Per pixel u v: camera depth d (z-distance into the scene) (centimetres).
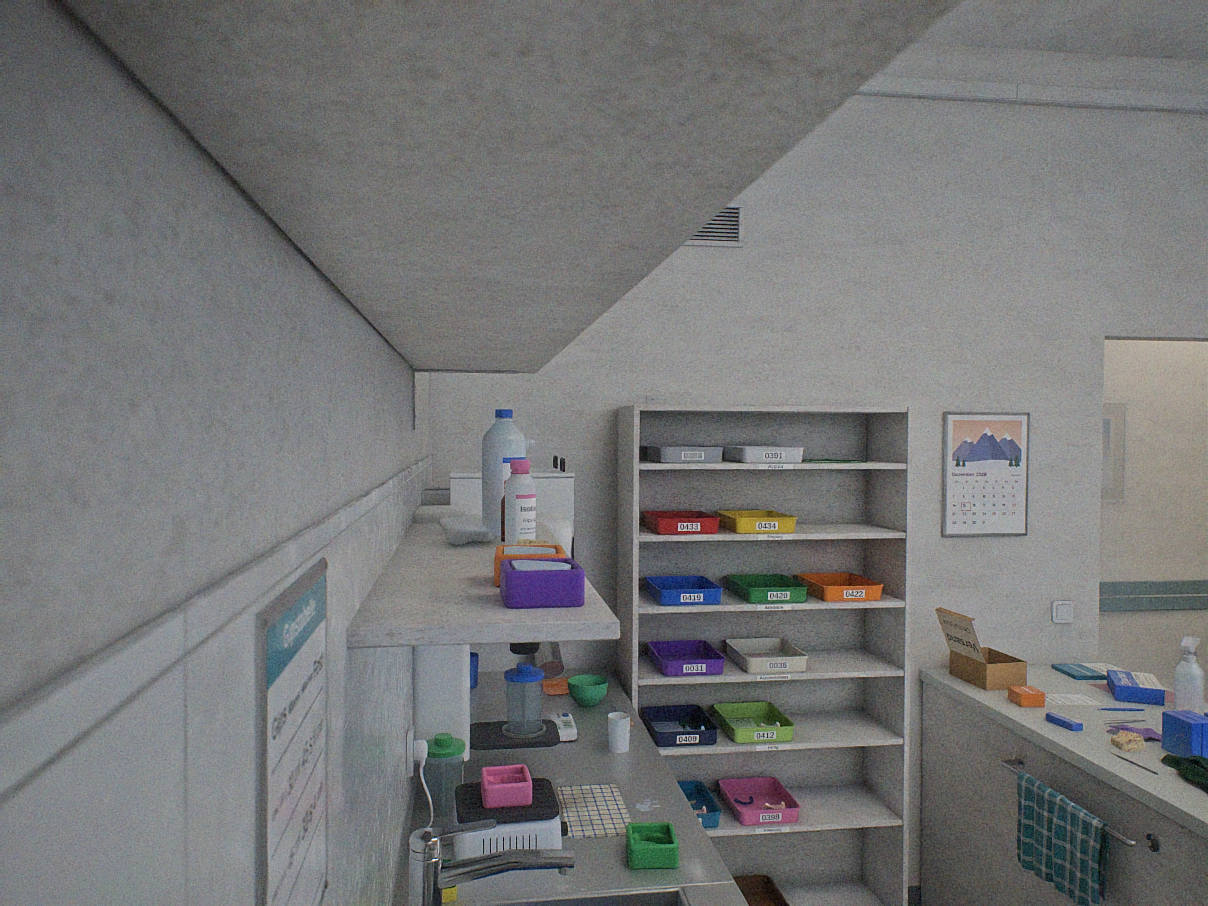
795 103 36.7
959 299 311.4
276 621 55.4
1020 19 289.3
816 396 304.7
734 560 300.7
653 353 296.0
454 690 192.3
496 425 167.5
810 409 273.5
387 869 134.1
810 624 305.3
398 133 40.7
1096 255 318.5
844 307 305.3
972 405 313.2
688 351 297.7
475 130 40.2
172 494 40.3
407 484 173.4
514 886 154.5
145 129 37.1
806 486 303.7
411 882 124.2
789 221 301.5
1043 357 316.6
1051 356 317.1
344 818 88.3
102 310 32.8
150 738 34.9
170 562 40.1
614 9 28.6
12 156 26.5
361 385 109.1
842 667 283.1
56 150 29.2
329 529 78.4
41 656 28.2
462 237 62.5
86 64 31.5
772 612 303.2
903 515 280.7
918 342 309.6
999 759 267.4
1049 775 244.5
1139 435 475.0
